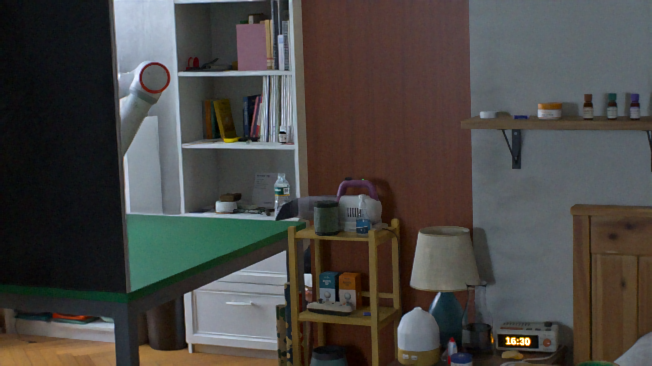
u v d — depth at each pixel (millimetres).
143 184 5738
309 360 5195
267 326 5390
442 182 3722
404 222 3791
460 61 3644
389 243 3821
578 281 3339
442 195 3728
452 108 3675
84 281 3465
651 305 3287
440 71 3674
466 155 3679
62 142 3427
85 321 5878
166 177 5912
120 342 3468
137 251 4021
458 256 3367
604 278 3328
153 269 3730
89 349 5706
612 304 3329
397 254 3771
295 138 5216
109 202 3398
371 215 3685
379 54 3744
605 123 3155
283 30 5199
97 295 3465
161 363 5437
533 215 3432
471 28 3426
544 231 3426
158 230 4396
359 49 3768
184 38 5450
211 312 5495
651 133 3263
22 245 3538
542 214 3421
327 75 3823
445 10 3640
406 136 3747
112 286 3437
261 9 5549
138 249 4055
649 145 3276
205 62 5628
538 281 3453
